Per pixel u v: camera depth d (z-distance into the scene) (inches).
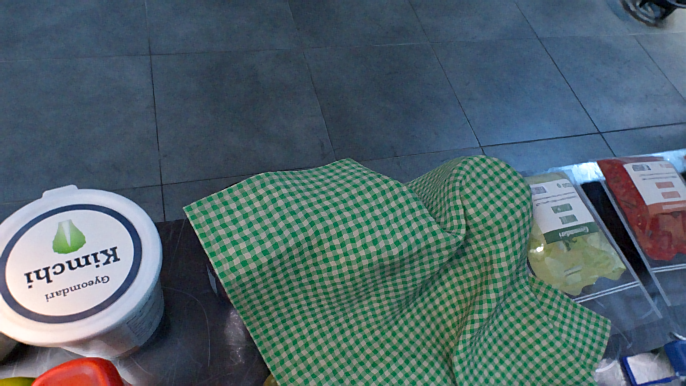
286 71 72.96
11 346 15.66
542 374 18.69
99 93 64.33
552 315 19.62
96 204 13.76
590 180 25.47
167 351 17.13
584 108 81.39
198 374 16.92
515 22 90.97
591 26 95.04
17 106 60.90
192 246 19.39
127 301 12.43
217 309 18.24
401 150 68.88
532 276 20.38
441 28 85.75
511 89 80.46
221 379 16.97
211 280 17.23
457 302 19.04
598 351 19.33
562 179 22.73
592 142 77.23
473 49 84.27
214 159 62.16
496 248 17.21
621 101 84.21
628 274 22.68
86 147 59.62
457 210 16.63
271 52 74.53
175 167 60.45
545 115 78.59
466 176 17.29
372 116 71.34
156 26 72.89
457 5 90.40
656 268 21.99
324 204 15.76
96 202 13.79
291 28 78.34
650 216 22.96
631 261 23.12
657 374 18.57
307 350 17.41
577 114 80.20
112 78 66.08
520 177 17.99
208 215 14.78
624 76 88.27
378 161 67.02
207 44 72.88
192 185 59.55
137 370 16.63
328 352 17.64
